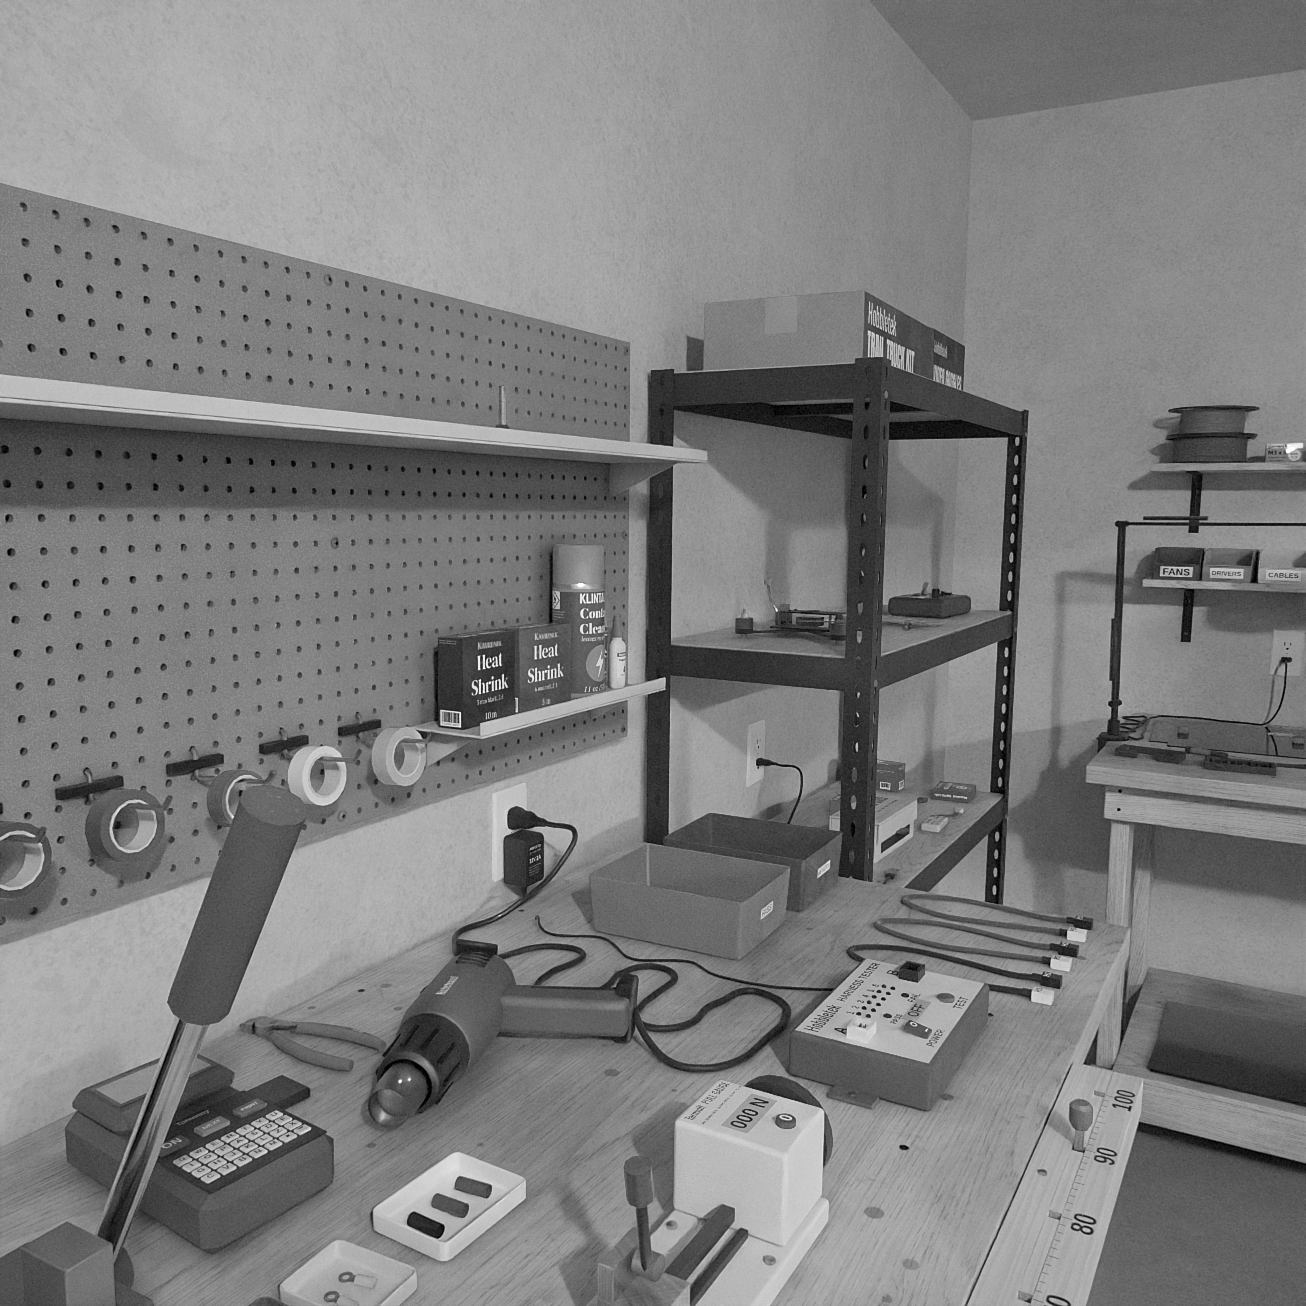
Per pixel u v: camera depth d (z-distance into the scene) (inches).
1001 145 120.17
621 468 61.81
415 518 49.02
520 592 55.96
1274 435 110.71
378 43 46.47
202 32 39.33
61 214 34.44
